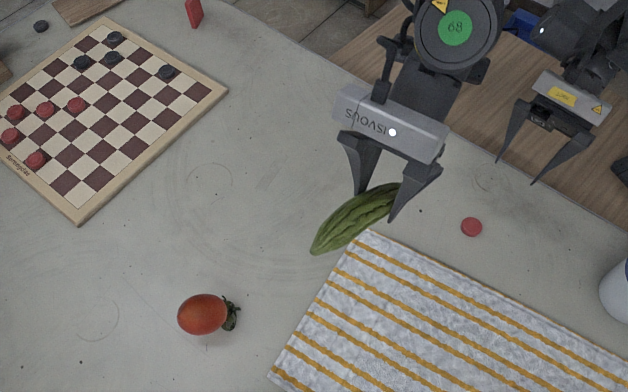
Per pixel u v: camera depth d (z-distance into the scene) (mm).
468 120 880
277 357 645
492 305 666
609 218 770
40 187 785
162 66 900
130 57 929
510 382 615
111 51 926
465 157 797
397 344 644
